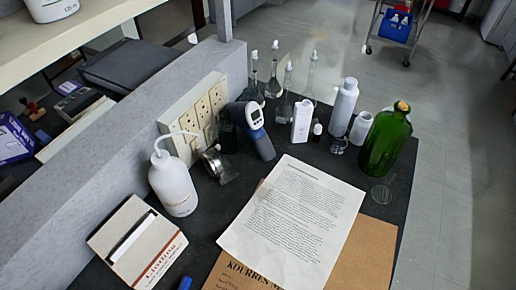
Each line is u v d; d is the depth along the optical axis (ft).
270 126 2.326
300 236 1.639
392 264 1.496
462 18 11.511
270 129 2.301
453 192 5.015
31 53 0.596
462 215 4.647
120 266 1.266
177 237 1.453
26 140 2.016
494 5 9.831
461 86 7.685
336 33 9.785
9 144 1.882
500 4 9.197
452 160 5.601
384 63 8.385
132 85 2.468
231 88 2.400
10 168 1.961
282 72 7.820
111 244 1.344
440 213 4.699
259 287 1.412
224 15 2.093
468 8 11.946
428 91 7.406
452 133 6.205
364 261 1.519
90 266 1.470
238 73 2.408
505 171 5.361
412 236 4.409
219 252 1.581
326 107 2.507
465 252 4.142
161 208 1.776
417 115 6.643
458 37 10.355
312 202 1.808
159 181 1.439
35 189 1.251
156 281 1.428
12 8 0.824
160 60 2.774
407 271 3.989
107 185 1.443
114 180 1.484
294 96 2.611
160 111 1.679
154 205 1.790
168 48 2.956
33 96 7.200
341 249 1.574
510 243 4.192
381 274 1.458
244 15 10.835
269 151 2.001
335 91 7.239
